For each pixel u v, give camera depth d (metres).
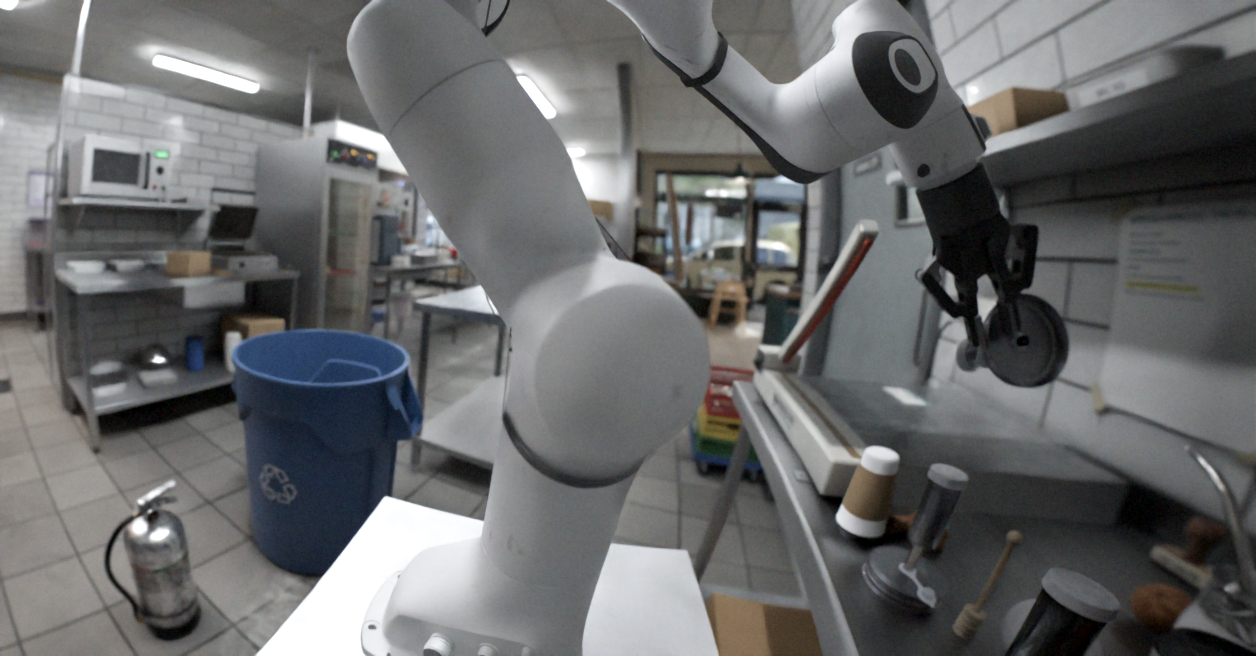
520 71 3.792
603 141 6.141
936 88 0.144
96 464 1.625
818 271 0.491
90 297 2.219
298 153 2.881
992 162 0.237
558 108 4.810
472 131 0.244
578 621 0.240
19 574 0.865
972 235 0.152
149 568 0.809
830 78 0.207
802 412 0.452
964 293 0.161
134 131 2.369
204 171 2.830
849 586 0.178
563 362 0.174
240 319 2.739
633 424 0.156
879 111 0.171
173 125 2.591
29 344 3.065
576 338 0.173
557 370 0.176
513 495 0.255
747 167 5.447
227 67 4.030
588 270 0.205
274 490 1.176
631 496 1.598
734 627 0.524
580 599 0.236
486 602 0.258
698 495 1.505
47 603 0.802
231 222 2.755
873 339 0.849
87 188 1.805
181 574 0.867
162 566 0.824
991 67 0.276
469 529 0.480
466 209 0.259
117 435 1.933
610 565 0.384
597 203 3.742
